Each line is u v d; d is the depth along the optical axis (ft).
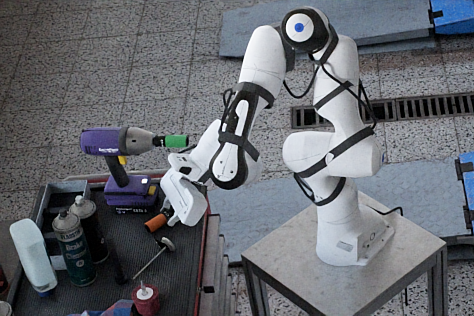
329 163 8.707
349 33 16.831
